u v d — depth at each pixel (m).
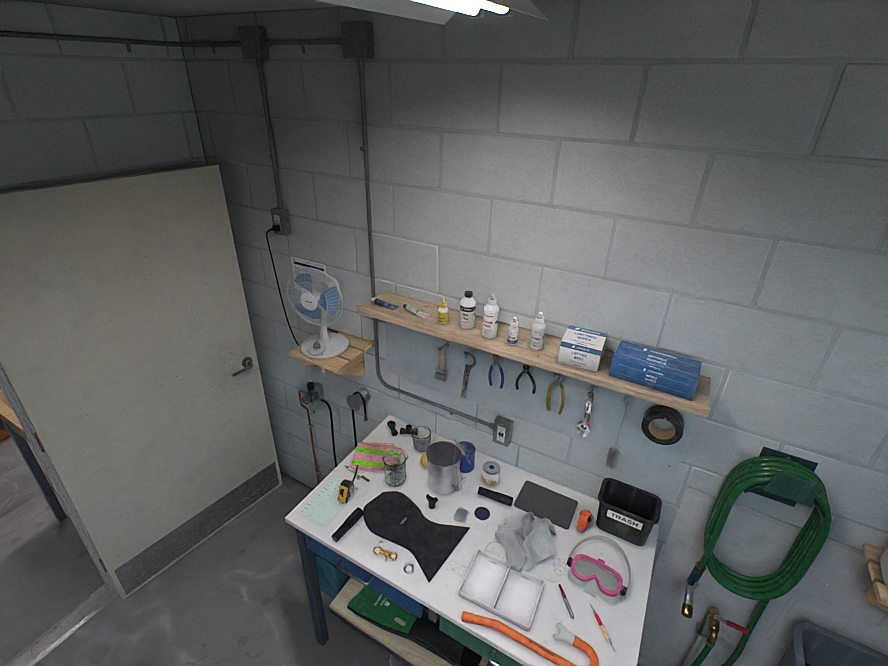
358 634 2.215
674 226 1.310
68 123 1.705
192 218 2.039
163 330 2.085
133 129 1.900
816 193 1.124
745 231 1.229
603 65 1.239
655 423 1.567
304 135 1.845
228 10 1.682
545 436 1.851
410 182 1.686
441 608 1.457
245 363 2.484
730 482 1.456
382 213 1.808
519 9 0.807
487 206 1.573
